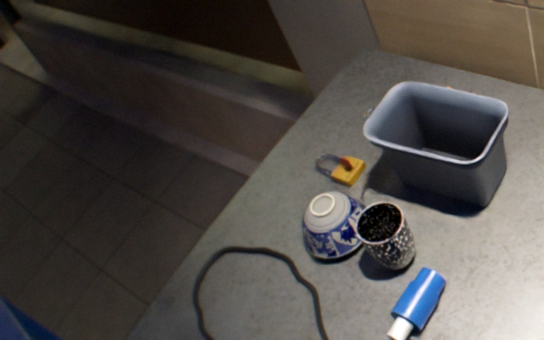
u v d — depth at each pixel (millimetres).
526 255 915
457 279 902
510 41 1167
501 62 1226
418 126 1032
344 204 926
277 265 955
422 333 853
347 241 923
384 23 1297
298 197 1040
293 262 946
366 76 1219
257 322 891
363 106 1163
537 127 1073
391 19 1276
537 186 992
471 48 1234
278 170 1087
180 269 971
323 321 882
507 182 1005
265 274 946
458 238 948
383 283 912
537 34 1120
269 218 1018
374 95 1179
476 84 1161
